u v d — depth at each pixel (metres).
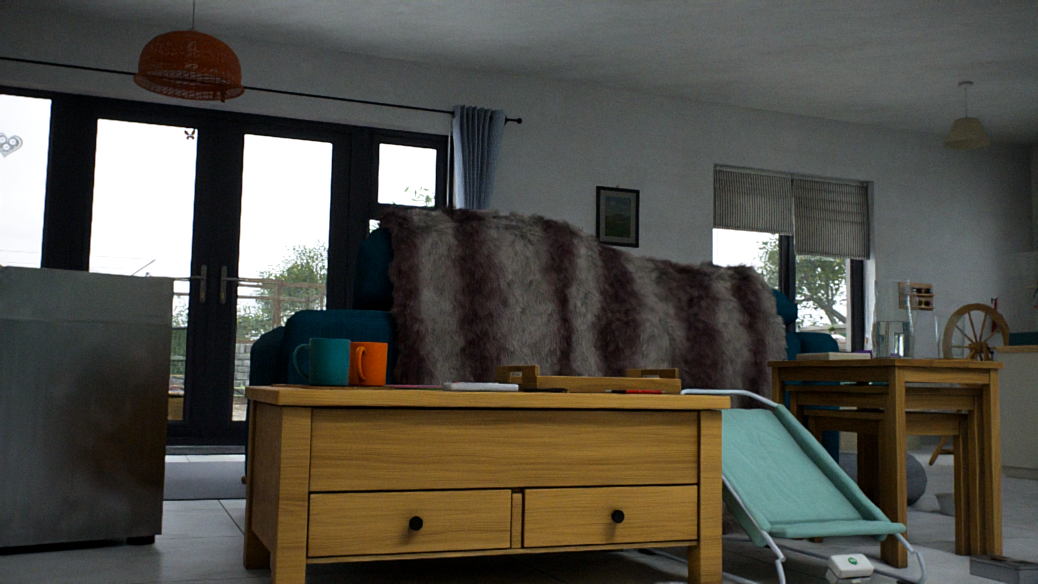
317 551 1.905
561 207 6.985
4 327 2.414
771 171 7.731
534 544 2.067
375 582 2.182
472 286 2.862
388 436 1.976
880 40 6.099
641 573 2.346
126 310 2.594
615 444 2.157
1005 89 7.041
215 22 6.014
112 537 2.538
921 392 2.593
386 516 1.959
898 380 2.516
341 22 5.972
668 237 7.281
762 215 7.645
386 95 6.582
